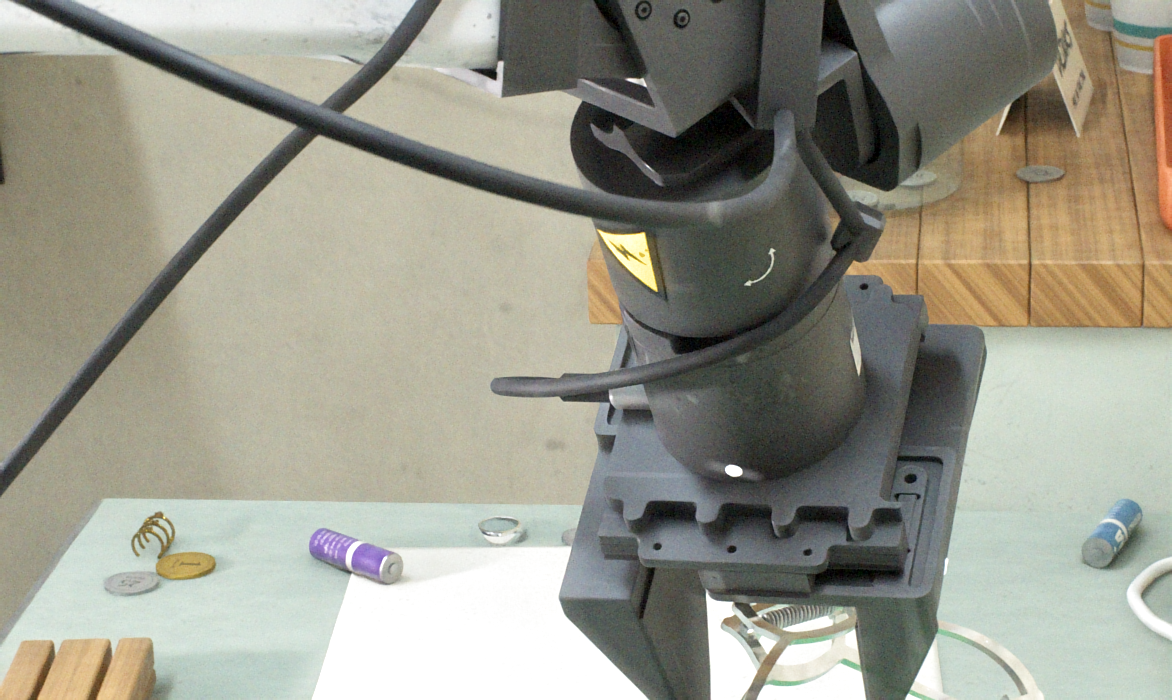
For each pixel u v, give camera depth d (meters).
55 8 0.499
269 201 2.427
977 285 1.444
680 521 0.786
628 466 0.795
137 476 2.530
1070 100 1.635
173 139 2.419
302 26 0.647
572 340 2.436
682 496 0.784
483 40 0.662
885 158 0.747
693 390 0.759
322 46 0.653
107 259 2.464
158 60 0.496
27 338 2.498
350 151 2.403
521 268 2.419
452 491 2.497
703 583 0.785
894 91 0.729
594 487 0.825
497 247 2.416
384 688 1.259
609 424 0.830
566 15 0.666
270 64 2.386
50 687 1.223
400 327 2.451
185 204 2.438
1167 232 1.468
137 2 0.628
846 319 0.768
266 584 1.364
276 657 1.292
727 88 0.690
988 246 1.459
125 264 2.463
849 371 0.775
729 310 0.734
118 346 0.660
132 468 2.528
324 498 2.514
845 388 0.775
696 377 0.755
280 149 0.653
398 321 2.449
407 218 2.417
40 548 2.566
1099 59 1.781
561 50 0.669
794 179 0.720
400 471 2.497
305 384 2.480
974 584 1.334
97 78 2.409
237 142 2.413
